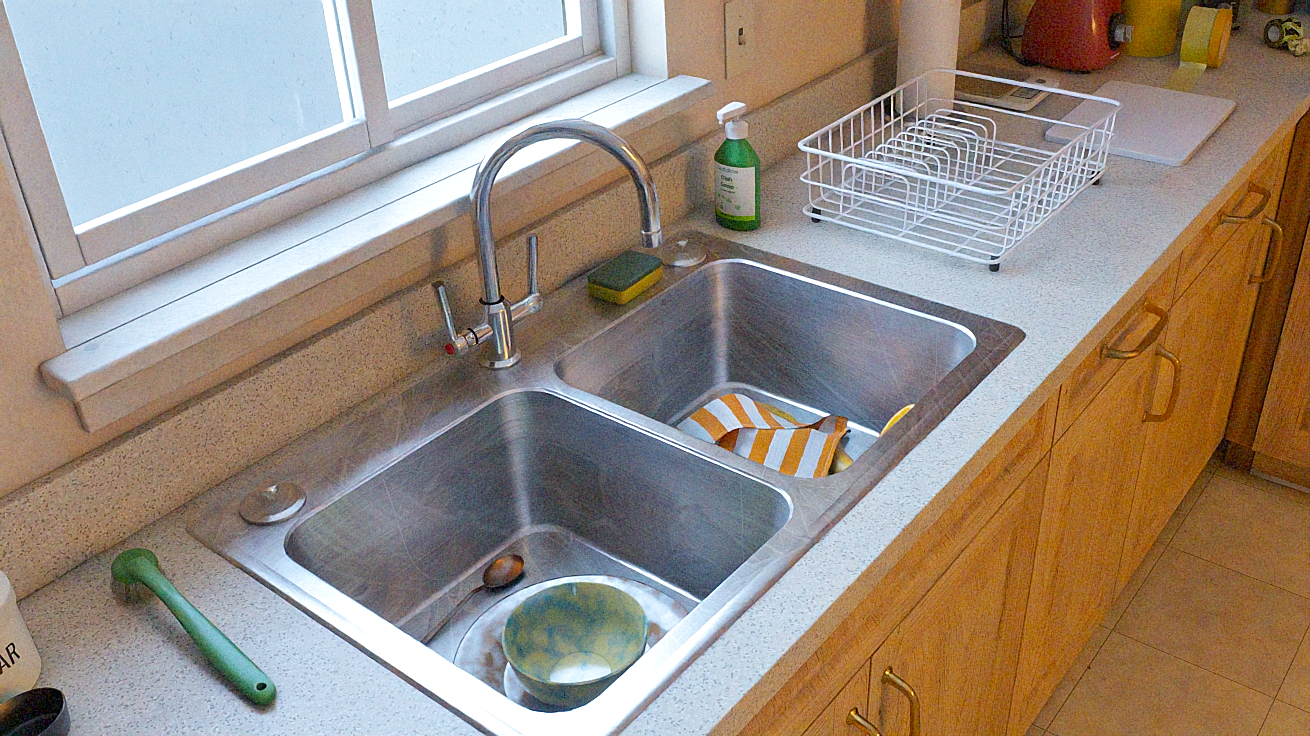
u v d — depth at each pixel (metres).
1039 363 1.394
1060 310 1.497
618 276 1.564
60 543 1.135
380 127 1.402
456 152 1.482
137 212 1.192
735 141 1.679
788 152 1.961
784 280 1.620
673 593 1.369
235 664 1.012
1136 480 2.039
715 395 1.717
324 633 1.065
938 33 1.979
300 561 1.206
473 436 1.369
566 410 1.383
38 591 1.128
